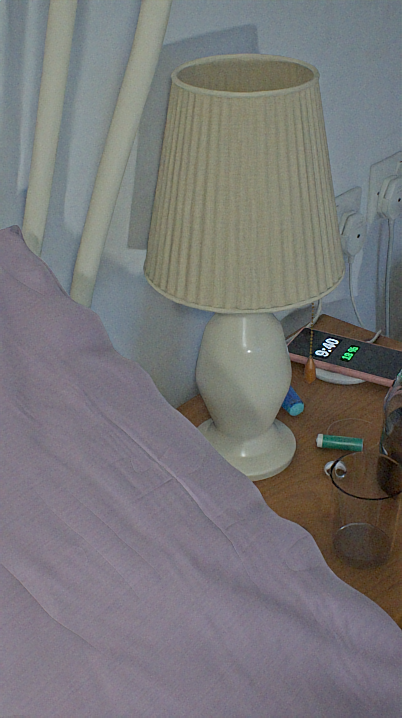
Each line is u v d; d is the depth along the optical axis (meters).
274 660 0.489
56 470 0.482
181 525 0.491
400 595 0.848
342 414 1.088
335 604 0.536
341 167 1.259
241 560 0.505
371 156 1.309
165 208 0.848
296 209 0.818
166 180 0.843
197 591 0.466
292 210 0.816
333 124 1.210
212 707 0.441
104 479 0.489
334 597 0.539
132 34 0.897
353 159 1.276
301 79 0.863
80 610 0.428
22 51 0.808
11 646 0.405
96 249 0.721
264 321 0.932
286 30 1.072
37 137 0.648
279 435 1.021
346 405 1.104
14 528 0.439
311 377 0.963
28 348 0.565
